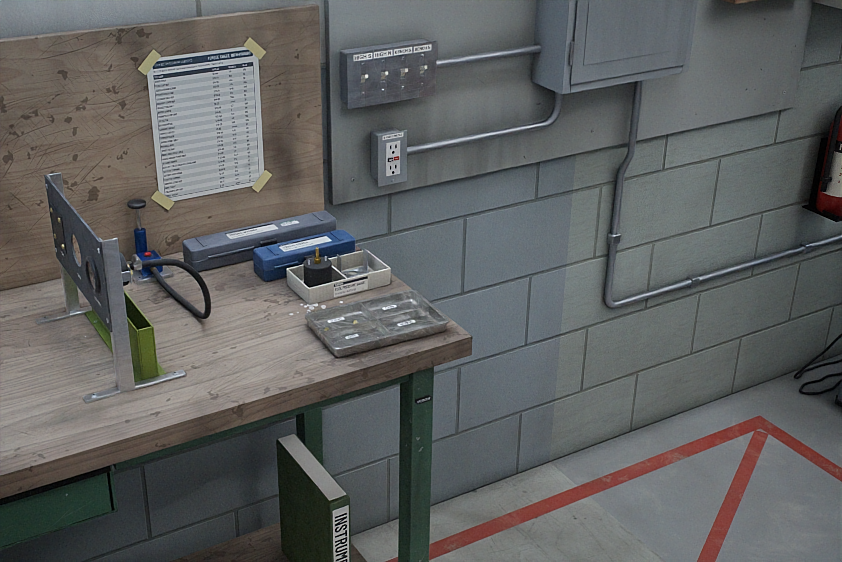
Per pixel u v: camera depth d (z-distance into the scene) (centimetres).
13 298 199.2
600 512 289.8
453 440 285.2
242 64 208.3
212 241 210.8
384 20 223.2
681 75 273.2
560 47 237.4
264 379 176.3
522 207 265.5
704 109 282.4
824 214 315.7
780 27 284.9
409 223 249.5
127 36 195.0
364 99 222.9
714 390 336.5
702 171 294.1
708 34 272.5
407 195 246.1
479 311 271.8
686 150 287.6
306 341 187.3
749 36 280.3
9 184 194.5
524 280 275.7
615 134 269.5
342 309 194.4
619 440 319.0
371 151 233.6
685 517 288.7
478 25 235.7
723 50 277.4
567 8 232.5
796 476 305.4
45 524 165.8
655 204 289.6
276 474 258.5
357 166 233.8
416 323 193.1
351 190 235.5
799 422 329.1
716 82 280.7
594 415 311.2
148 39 197.2
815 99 306.5
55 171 197.9
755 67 286.0
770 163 307.4
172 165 209.1
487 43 238.8
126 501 239.3
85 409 167.9
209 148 211.7
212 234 213.7
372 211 242.8
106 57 194.5
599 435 316.0
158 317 193.9
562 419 304.6
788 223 322.6
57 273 205.8
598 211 279.6
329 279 201.9
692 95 278.1
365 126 230.9
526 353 286.6
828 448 317.6
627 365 310.0
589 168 272.0
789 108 302.3
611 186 278.5
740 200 307.1
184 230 216.0
